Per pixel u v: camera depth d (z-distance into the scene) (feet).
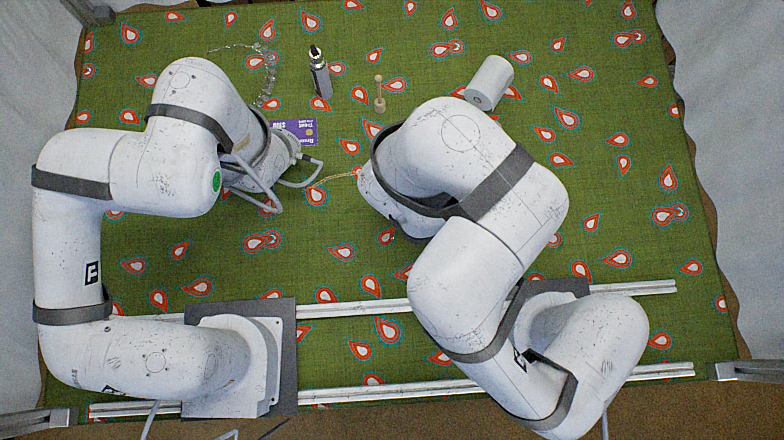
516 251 1.306
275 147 2.345
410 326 2.607
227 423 4.953
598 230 2.739
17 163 2.486
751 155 2.410
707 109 2.690
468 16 3.119
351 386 2.528
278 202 1.986
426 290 1.294
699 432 4.897
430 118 1.334
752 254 2.425
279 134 2.478
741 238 2.516
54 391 2.528
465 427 4.929
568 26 3.095
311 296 2.652
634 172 2.830
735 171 2.539
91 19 3.042
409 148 1.374
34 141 2.641
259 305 2.556
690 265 2.683
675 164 2.842
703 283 2.656
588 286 2.571
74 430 4.940
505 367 1.356
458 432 4.917
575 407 1.533
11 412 2.282
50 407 2.458
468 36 3.079
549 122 2.918
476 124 1.327
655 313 2.615
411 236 2.046
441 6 3.140
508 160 1.315
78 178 1.467
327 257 2.709
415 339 2.589
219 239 2.740
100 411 2.447
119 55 3.061
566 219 2.758
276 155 2.324
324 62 2.639
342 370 2.549
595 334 1.620
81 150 1.475
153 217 2.777
